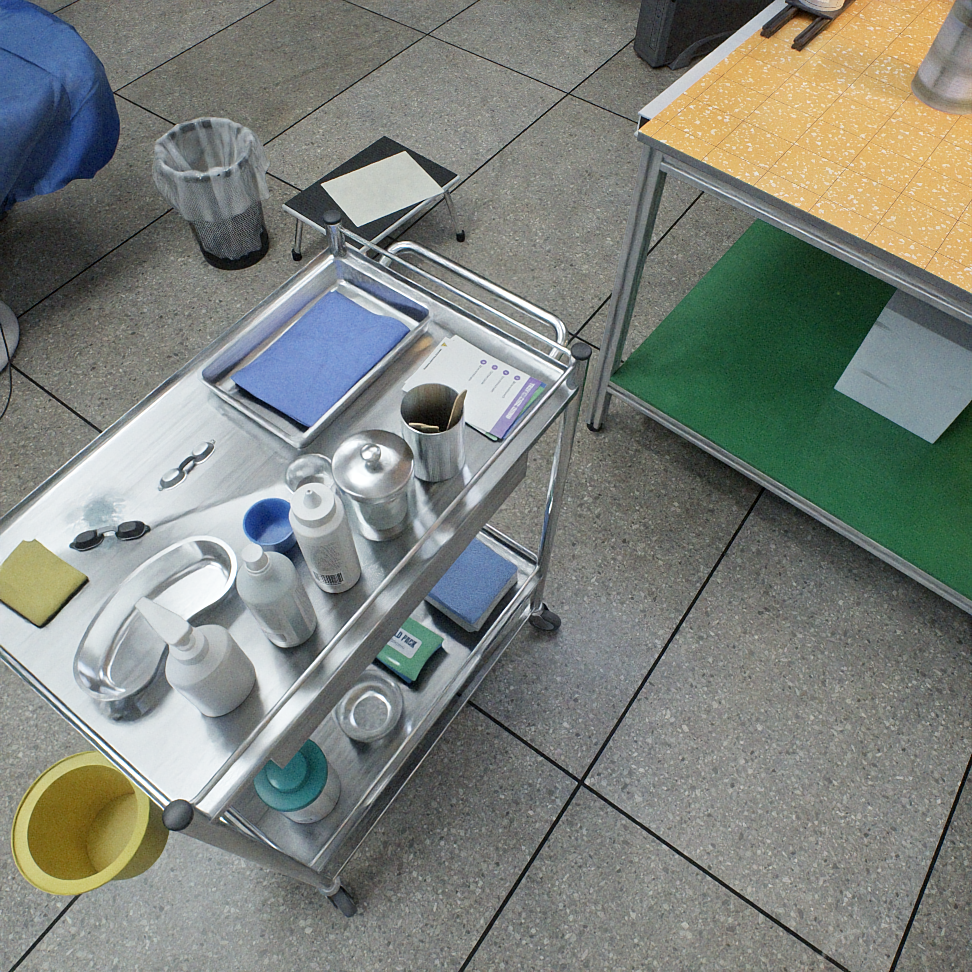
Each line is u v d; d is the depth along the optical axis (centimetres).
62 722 158.0
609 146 264.3
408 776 143.1
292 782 110.8
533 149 262.0
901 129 131.4
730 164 124.4
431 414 91.7
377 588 78.6
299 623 77.1
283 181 249.6
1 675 162.7
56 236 233.5
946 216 119.6
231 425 95.1
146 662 79.1
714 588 178.6
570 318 221.4
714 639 172.1
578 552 182.4
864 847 150.1
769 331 189.8
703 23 282.0
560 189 251.3
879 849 150.0
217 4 306.9
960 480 168.5
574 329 219.3
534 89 280.9
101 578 84.0
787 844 150.1
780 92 135.9
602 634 171.9
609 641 171.1
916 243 116.0
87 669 76.5
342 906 136.2
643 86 284.2
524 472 105.8
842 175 124.0
